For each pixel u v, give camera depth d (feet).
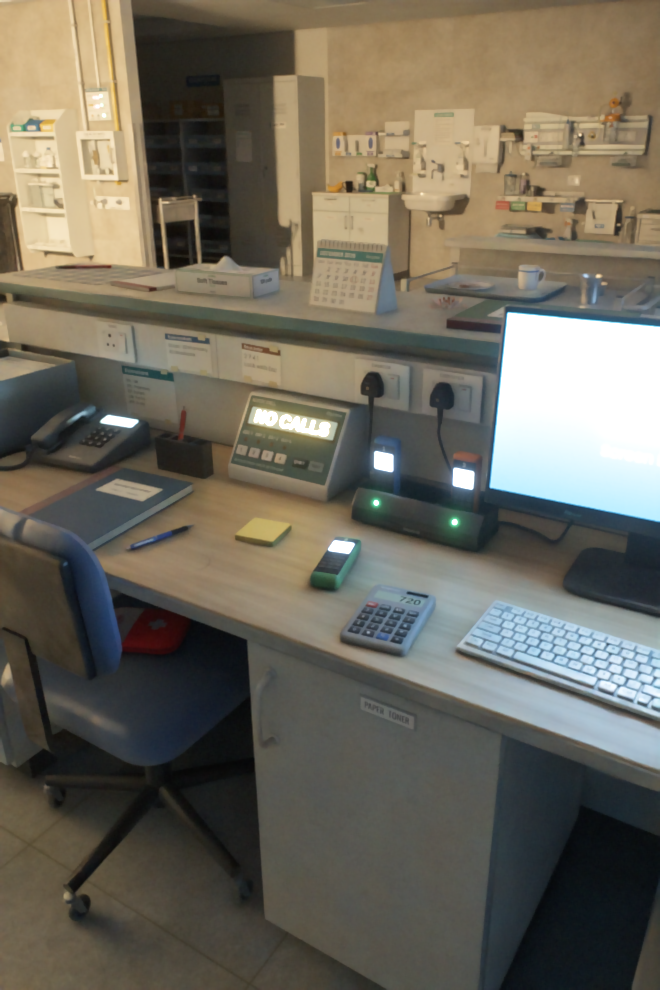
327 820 4.263
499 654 3.609
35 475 5.695
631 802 5.384
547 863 4.991
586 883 5.417
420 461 5.334
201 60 29.905
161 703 4.777
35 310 6.607
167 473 5.703
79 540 3.903
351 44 26.675
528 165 24.646
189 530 4.873
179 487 5.306
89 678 4.132
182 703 4.776
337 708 3.921
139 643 5.211
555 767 4.562
